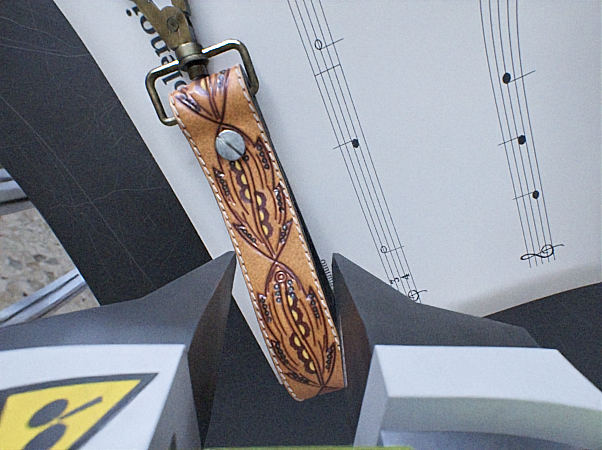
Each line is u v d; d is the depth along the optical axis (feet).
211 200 0.418
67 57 0.370
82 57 0.369
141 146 0.399
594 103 0.385
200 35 0.354
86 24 0.351
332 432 0.546
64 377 0.191
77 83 0.377
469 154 0.401
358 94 0.379
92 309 0.255
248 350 0.494
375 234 0.435
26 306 2.157
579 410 0.199
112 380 0.188
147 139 0.390
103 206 0.422
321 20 0.353
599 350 0.494
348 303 0.310
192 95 0.337
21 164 0.405
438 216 0.427
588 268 0.452
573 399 0.200
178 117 0.342
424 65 0.370
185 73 0.367
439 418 0.203
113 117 0.388
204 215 0.425
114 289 0.459
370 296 0.297
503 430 0.210
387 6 0.351
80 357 0.202
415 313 0.270
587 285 0.462
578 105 0.385
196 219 0.426
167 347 0.211
